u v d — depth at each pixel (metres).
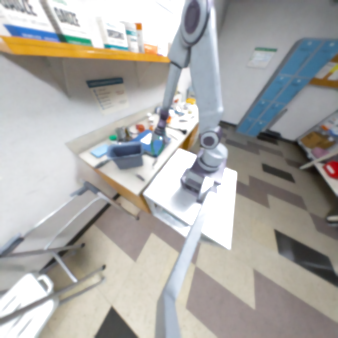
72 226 0.895
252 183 1.703
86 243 1.006
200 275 0.922
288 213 1.395
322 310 0.843
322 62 1.566
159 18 0.766
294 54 1.637
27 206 0.561
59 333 0.682
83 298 0.785
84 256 0.942
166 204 0.521
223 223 0.481
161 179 0.624
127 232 1.095
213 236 0.442
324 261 1.067
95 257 0.944
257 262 1.016
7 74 0.355
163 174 0.651
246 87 2.451
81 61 0.501
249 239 1.146
